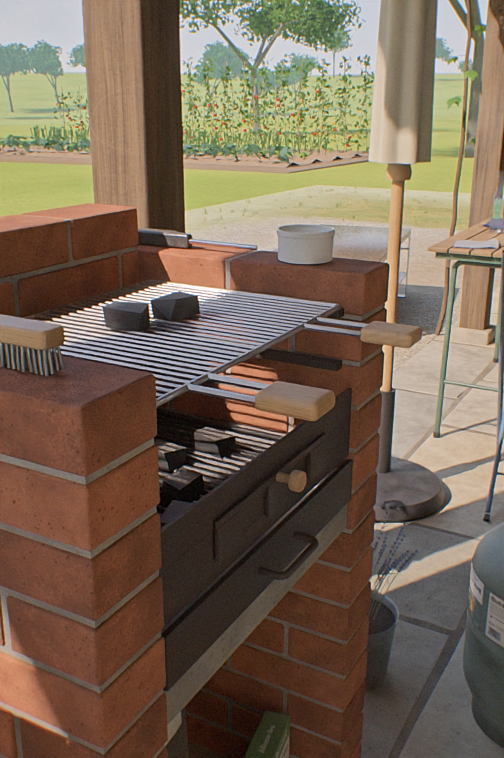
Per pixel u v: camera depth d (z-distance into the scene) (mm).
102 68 1511
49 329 708
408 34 2163
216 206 9917
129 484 725
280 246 1233
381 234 4994
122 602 752
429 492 2549
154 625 801
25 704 797
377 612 1796
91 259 1243
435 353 4146
